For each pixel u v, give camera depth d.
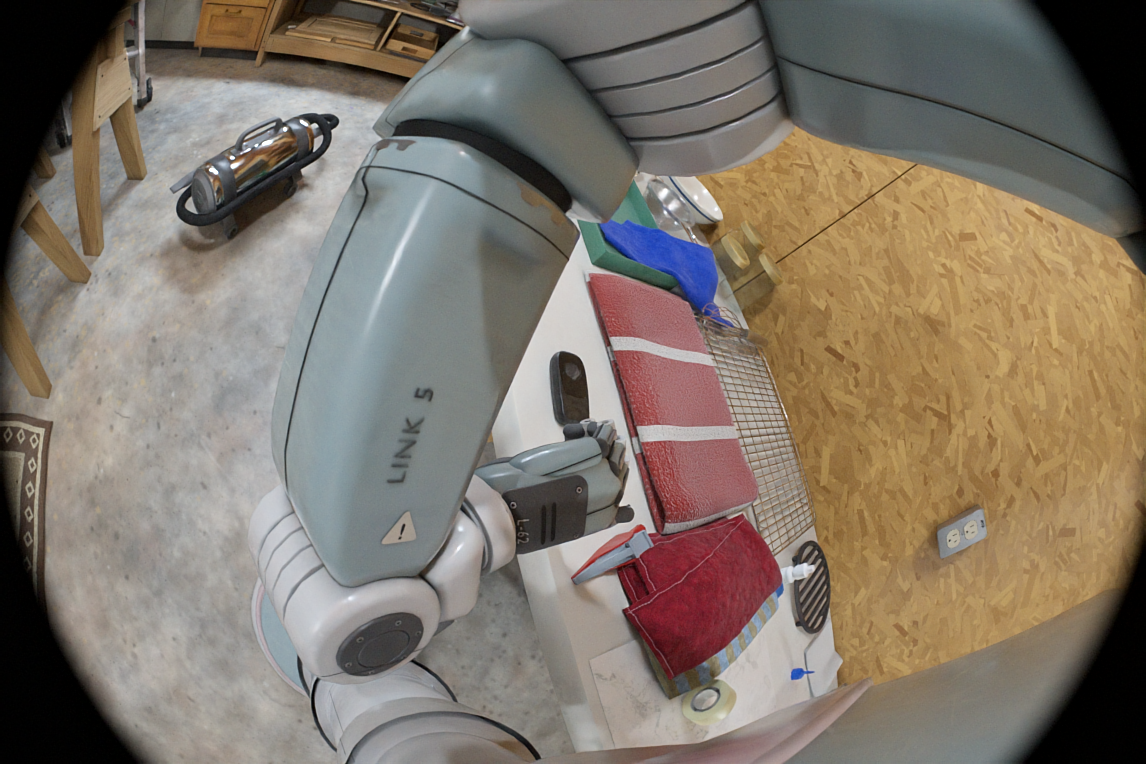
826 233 0.695
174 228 0.658
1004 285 0.374
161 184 0.618
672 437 0.446
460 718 0.138
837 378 0.676
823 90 0.059
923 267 0.524
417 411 0.082
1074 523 0.195
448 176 0.066
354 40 1.247
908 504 0.521
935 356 0.508
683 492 0.409
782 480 0.636
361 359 0.069
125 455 0.414
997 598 0.299
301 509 0.076
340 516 0.074
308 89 1.226
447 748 0.108
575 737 0.255
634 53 0.060
